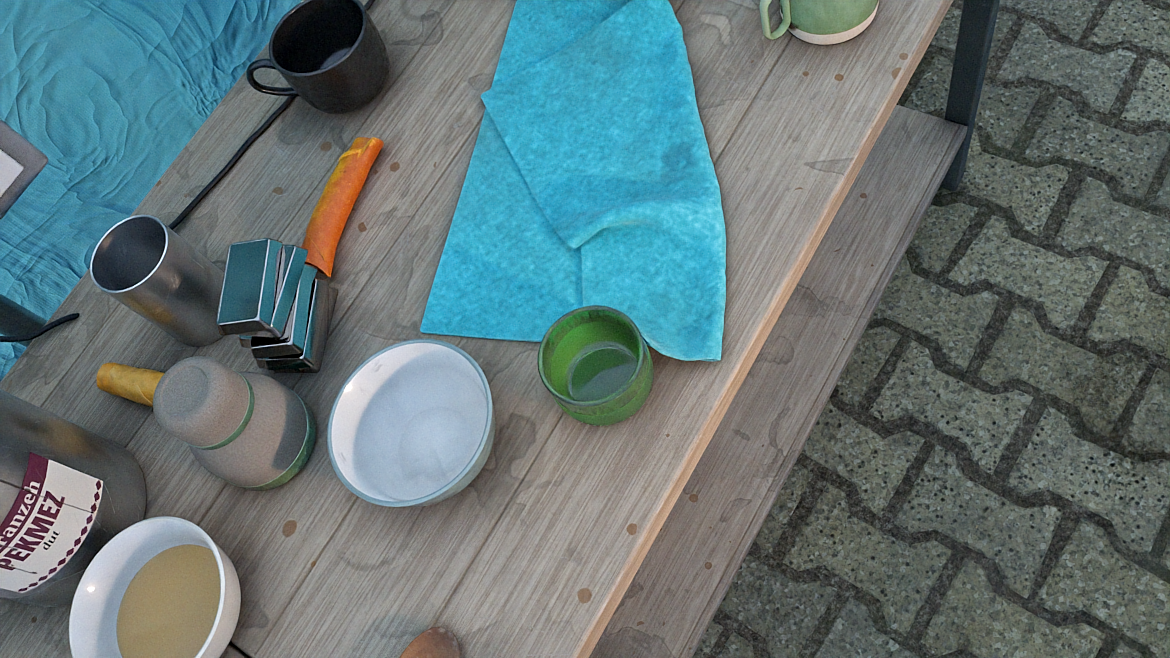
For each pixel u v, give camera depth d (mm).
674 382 736
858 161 793
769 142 808
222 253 907
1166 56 1637
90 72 1172
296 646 719
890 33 826
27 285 1198
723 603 1428
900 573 1385
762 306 745
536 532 711
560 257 807
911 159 1451
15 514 672
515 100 892
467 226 845
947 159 1436
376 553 736
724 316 749
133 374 833
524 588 695
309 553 750
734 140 818
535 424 749
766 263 760
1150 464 1363
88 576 720
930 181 1427
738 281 759
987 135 1658
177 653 714
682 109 827
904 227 1406
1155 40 1654
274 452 740
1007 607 1330
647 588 1272
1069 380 1442
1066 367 1452
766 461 1306
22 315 1134
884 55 818
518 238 826
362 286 849
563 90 883
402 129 918
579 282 792
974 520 1390
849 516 1437
